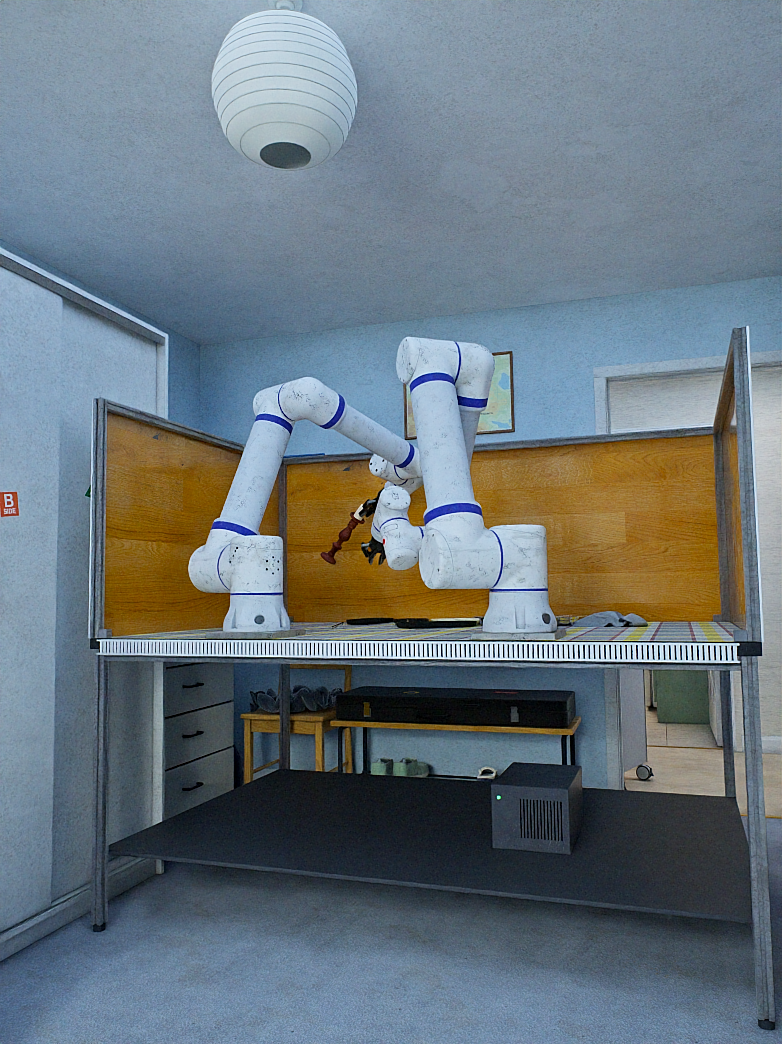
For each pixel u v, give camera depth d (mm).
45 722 2466
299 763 4243
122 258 3416
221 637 2402
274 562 2454
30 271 2468
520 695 3618
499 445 3465
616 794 3115
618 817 2799
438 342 2365
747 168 2755
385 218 3085
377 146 2588
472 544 2120
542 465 3422
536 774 2625
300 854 2449
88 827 2671
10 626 2348
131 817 2886
